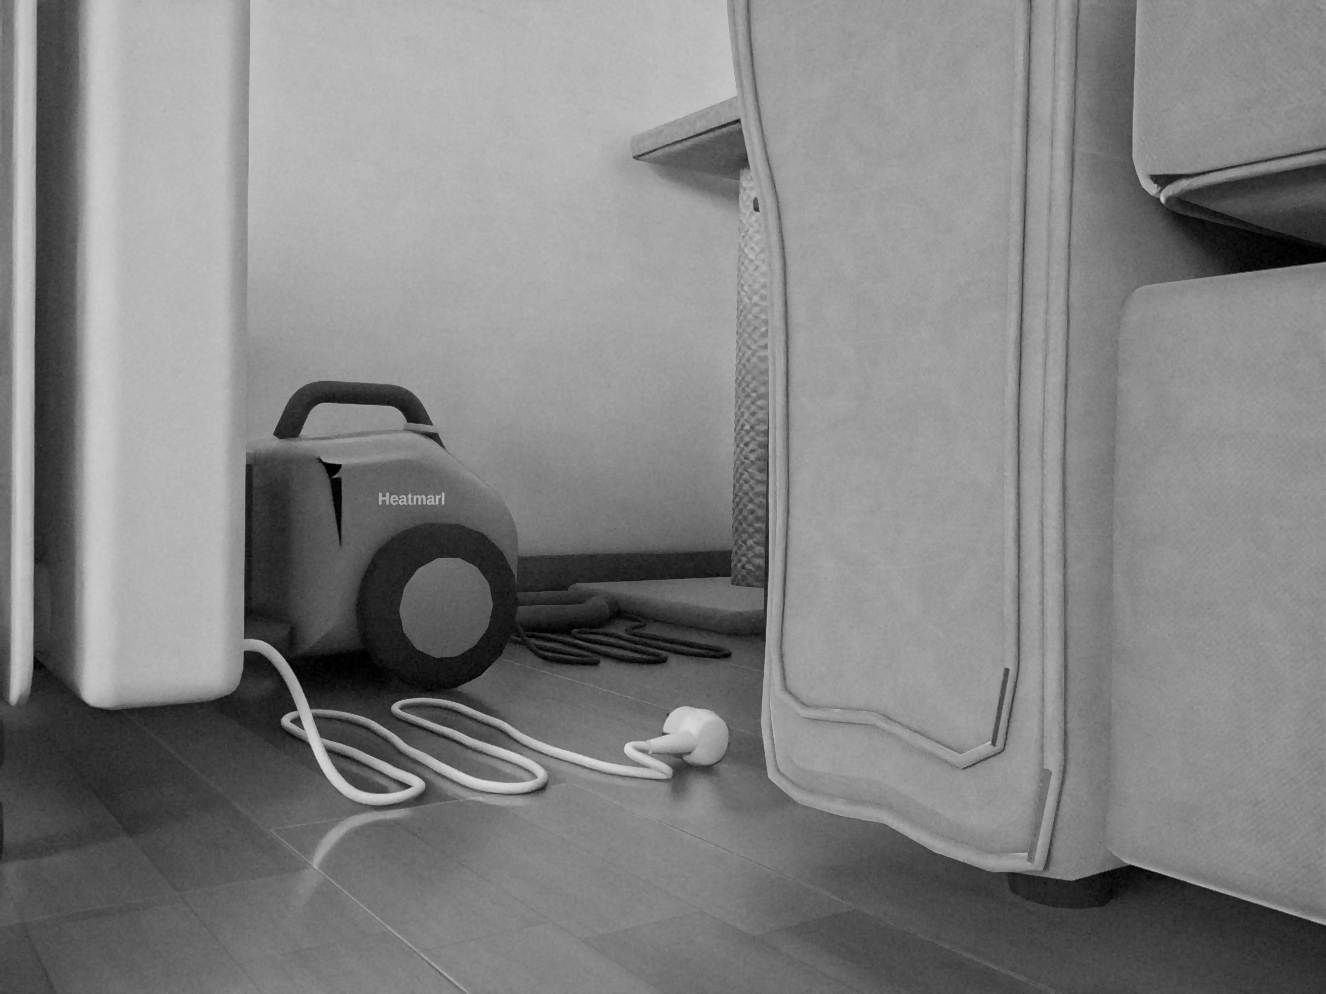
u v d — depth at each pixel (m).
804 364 0.599
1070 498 0.485
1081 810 0.491
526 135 1.758
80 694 0.614
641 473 1.896
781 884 0.586
